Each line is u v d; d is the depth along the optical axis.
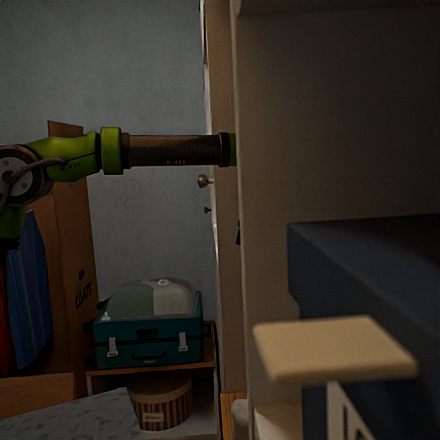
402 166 0.247
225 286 0.962
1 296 2.008
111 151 0.535
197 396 2.455
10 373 2.250
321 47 0.234
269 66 0.234
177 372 2.340
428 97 0.241
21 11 2.243
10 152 0.512
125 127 2.363
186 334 2.026
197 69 2.333
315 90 0.237
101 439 0.805
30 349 2.106
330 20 0.232
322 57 0.235
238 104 0.237
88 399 0.935
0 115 2.319
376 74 0.238
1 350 2.009
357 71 0.237
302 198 0.247
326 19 0.232
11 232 0.544
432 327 0.085
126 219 2.446
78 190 2.204
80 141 0.540
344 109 0.240
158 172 2.412
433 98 0.242
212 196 1.710
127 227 2.454
